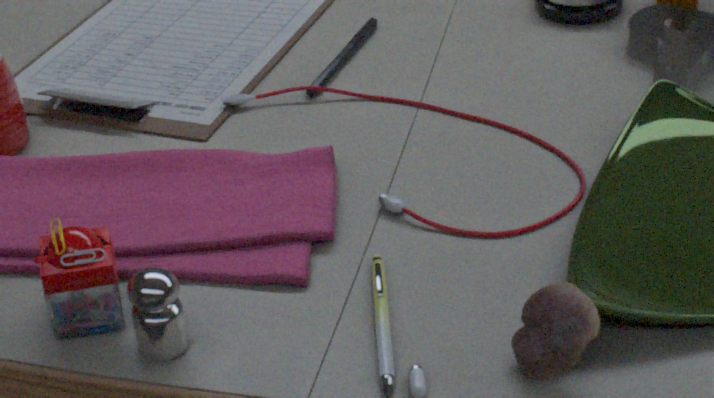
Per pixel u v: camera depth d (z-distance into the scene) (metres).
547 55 1.054
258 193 0.890
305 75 1.075
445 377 0.694
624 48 1.047
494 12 1.147
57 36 1.210
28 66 1.147
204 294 0.800
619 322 0.714
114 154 0.943
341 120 0.994
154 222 0.869
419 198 0.875
